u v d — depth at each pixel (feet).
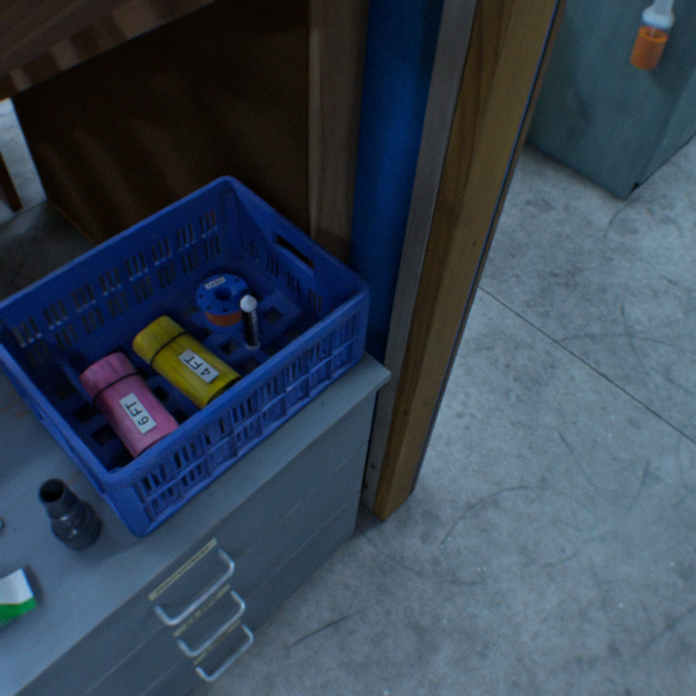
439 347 3.607
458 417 5.982
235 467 2.956
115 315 3.404
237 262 3.618
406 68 2.885
